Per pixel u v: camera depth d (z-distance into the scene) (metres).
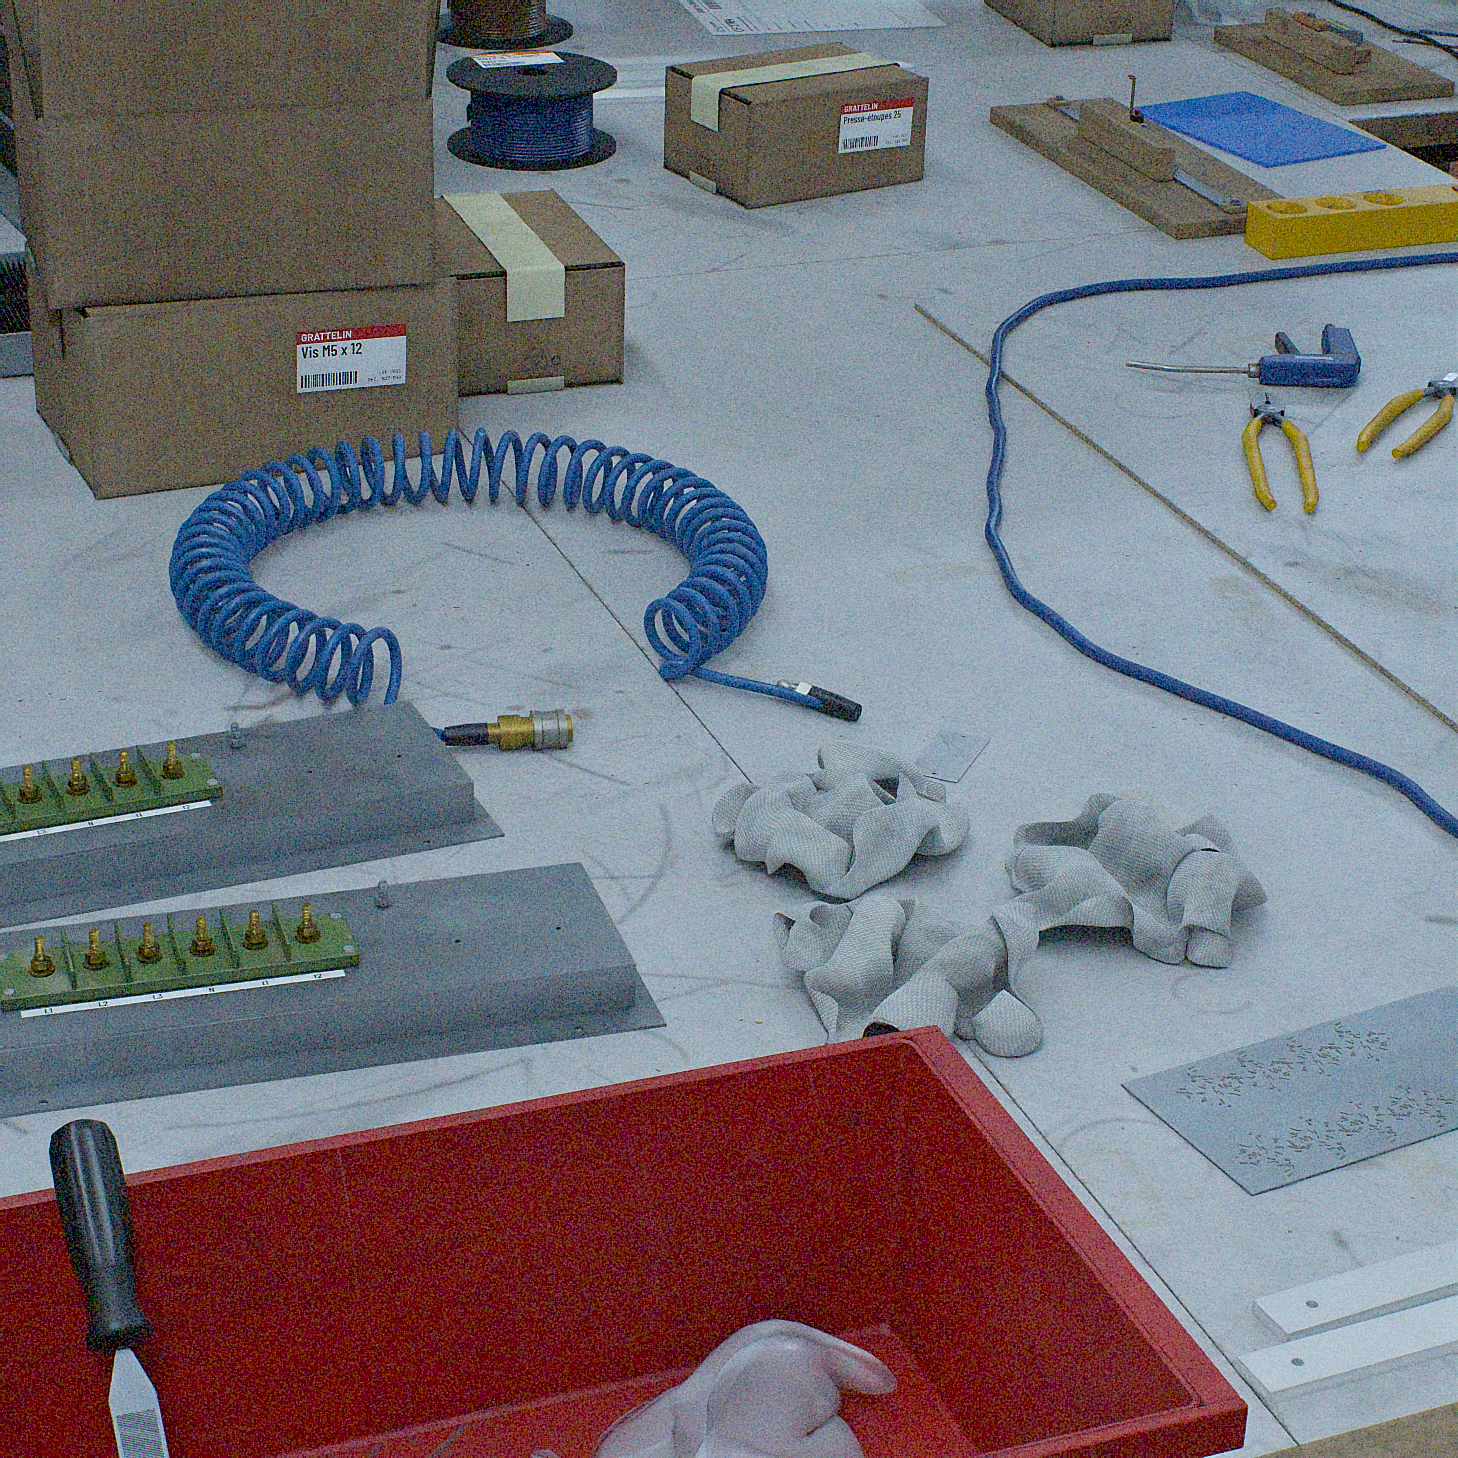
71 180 2.381
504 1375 1.493
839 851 1.948
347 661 2.187
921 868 1.991
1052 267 3.062
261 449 2.516
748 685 2.195
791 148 3.193
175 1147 1.694
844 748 2.040
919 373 2.788
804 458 2.601
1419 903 1.971
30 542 2.401
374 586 2.348
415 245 2.485
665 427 2.654
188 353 2.456
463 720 2.156
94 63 2.341
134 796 1.964
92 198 2.392
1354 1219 1.668
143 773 1.992
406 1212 1.431
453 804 2.014
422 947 1.828
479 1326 1.475
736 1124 1.479
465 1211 1.443
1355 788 2.107
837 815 1.980
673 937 1.906
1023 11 3.864
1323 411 2.718
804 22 3.873
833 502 2.519
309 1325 1.439
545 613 2.315
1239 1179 1.694
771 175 3.193
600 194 3.227
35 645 2.241
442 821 2.016
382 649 2.252
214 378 2.473
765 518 2.486
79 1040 1.733
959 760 2.123
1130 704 2.210
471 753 2.113
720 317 2.904
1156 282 2.989
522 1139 1.437
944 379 2.777
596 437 2.629
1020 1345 1.419
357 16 2.379
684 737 2.143
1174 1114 1.748
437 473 2.548
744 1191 1.498
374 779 2.011
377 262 2.482
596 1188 1.465
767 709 2.185
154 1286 1.398
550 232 2.759
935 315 2.909
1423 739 2.175
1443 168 4.786
